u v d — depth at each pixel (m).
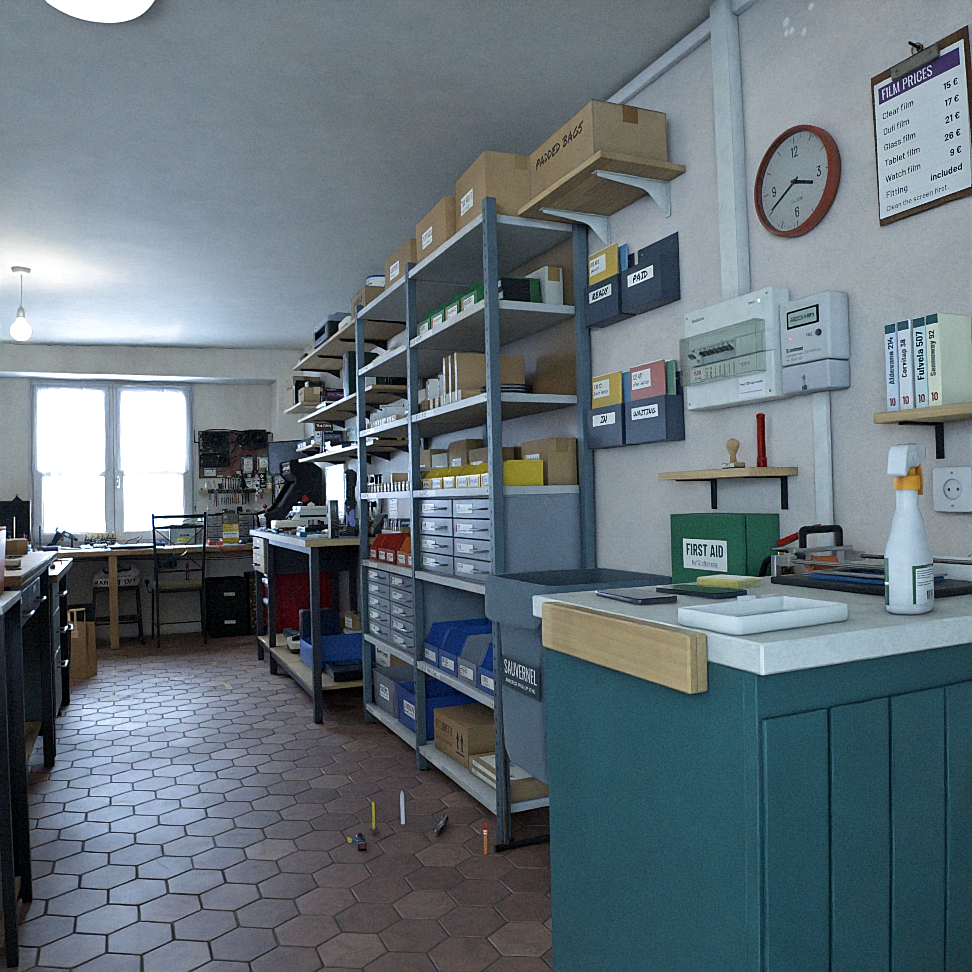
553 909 1.339
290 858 2.491
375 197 3.475
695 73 2.247
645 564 2.515
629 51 2.350
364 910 2.162
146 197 3.380
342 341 4.843
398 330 4.570
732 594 1.289
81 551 6.134
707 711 0.978
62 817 2.831
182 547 6.436
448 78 2.487
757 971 0.899
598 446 2.621
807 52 1.874
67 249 4.025
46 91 2.462
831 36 1.808
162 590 6.318
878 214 1.710
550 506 2.723
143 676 5.203
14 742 2.251
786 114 1.942
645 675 1.043
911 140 1.610
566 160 2.363
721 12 2.077
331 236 3.978
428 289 3.512
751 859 0.909
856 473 1.781
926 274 1.608
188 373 6.720
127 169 3.085
